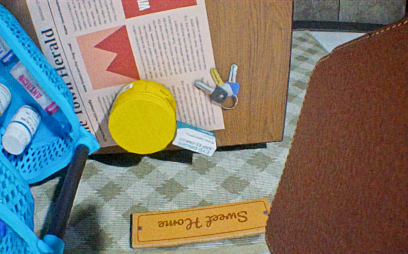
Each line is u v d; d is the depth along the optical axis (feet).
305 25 3.586
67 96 1.380
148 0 1.243
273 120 1.632
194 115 1.586
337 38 3.346
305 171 0.327
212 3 1.271
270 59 1.433
